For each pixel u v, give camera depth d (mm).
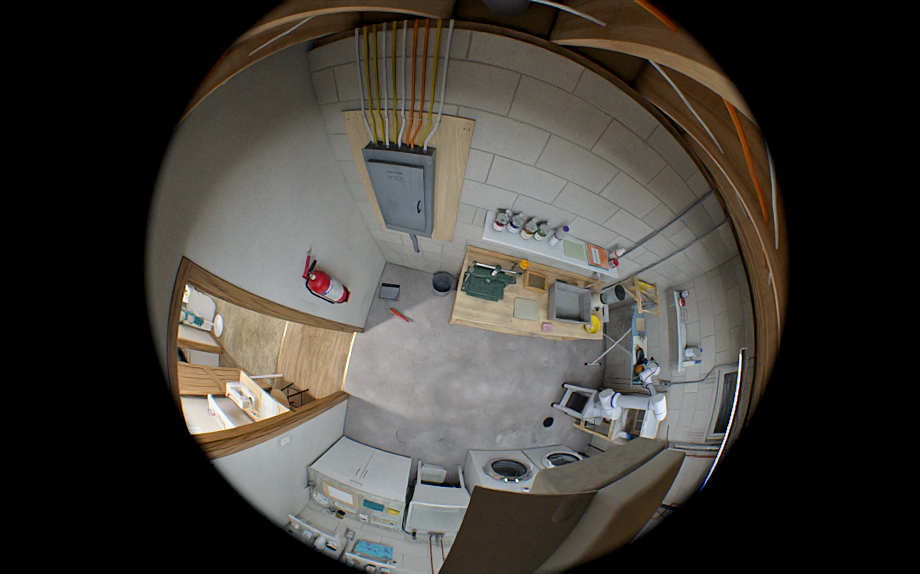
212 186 193
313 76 385
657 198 680
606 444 1416
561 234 1200
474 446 1621
